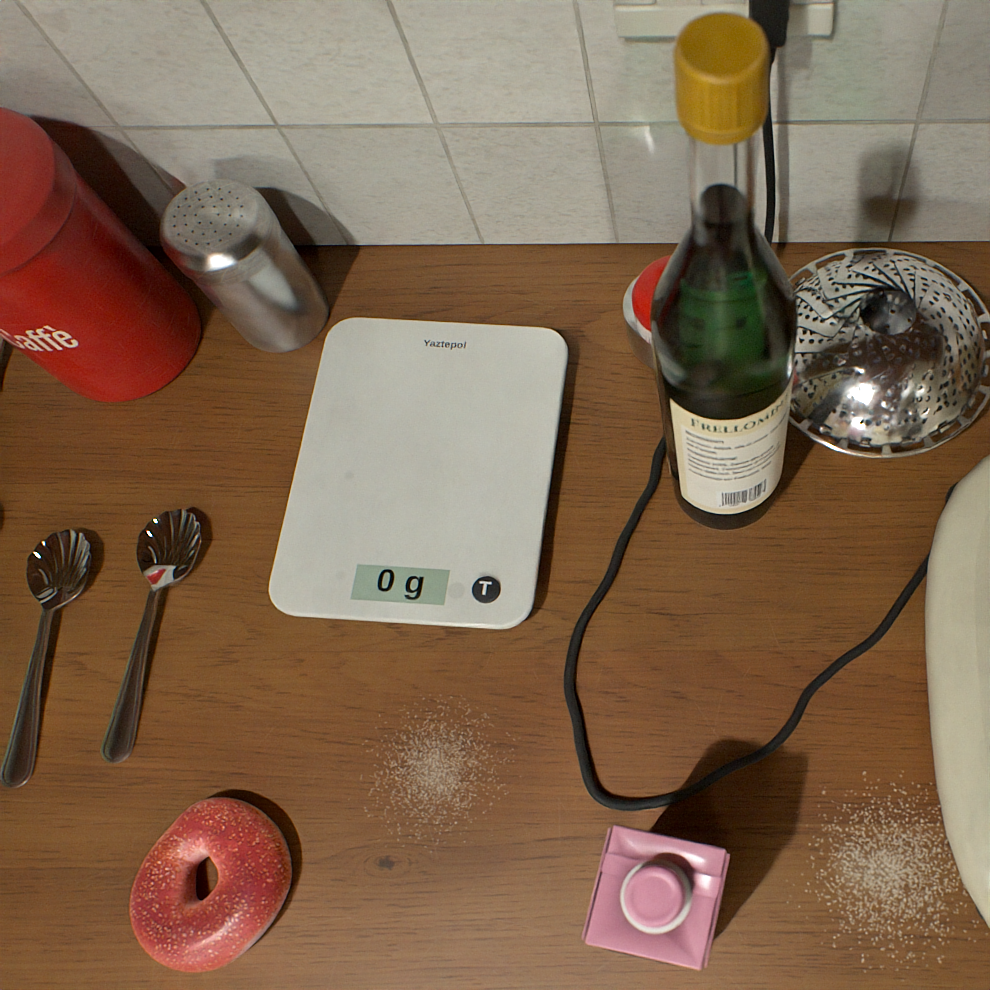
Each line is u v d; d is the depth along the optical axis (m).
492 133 0.522
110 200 0.573
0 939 0.488
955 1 0.444
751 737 0.515
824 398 0.518
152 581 0.539
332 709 0.522
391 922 0.488
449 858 0.497
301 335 0.582
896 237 0.605
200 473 0.566
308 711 0.522
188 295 0.593
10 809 0.508
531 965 0.481
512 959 0.482
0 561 0.551
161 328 0.557
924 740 0.513
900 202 0.574
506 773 0.510
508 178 0.555
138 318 0.538
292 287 0.553
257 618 0.538
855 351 0.503
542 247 0.612
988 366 0.582
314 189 0.564
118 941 0.487
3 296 0.478
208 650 0.533
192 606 0.541
